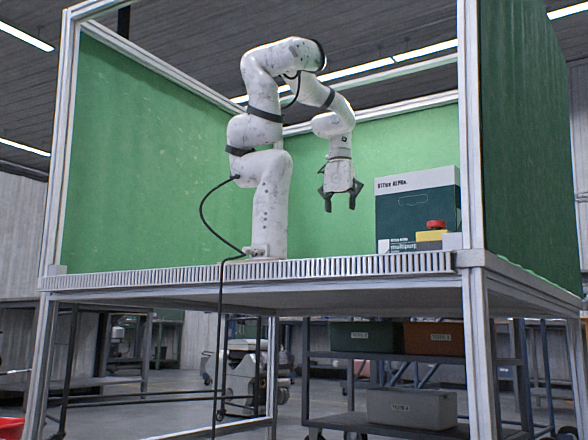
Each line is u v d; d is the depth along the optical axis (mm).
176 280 1505
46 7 7308
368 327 2876
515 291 1399
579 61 8312
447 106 2617
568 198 2100
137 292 1625
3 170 5465
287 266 1329
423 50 7585
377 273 1202
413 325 2754
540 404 6183
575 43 7912
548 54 1964
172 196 2382
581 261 7843
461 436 2509
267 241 1488
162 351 11039
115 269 2109
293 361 4546
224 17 7364
